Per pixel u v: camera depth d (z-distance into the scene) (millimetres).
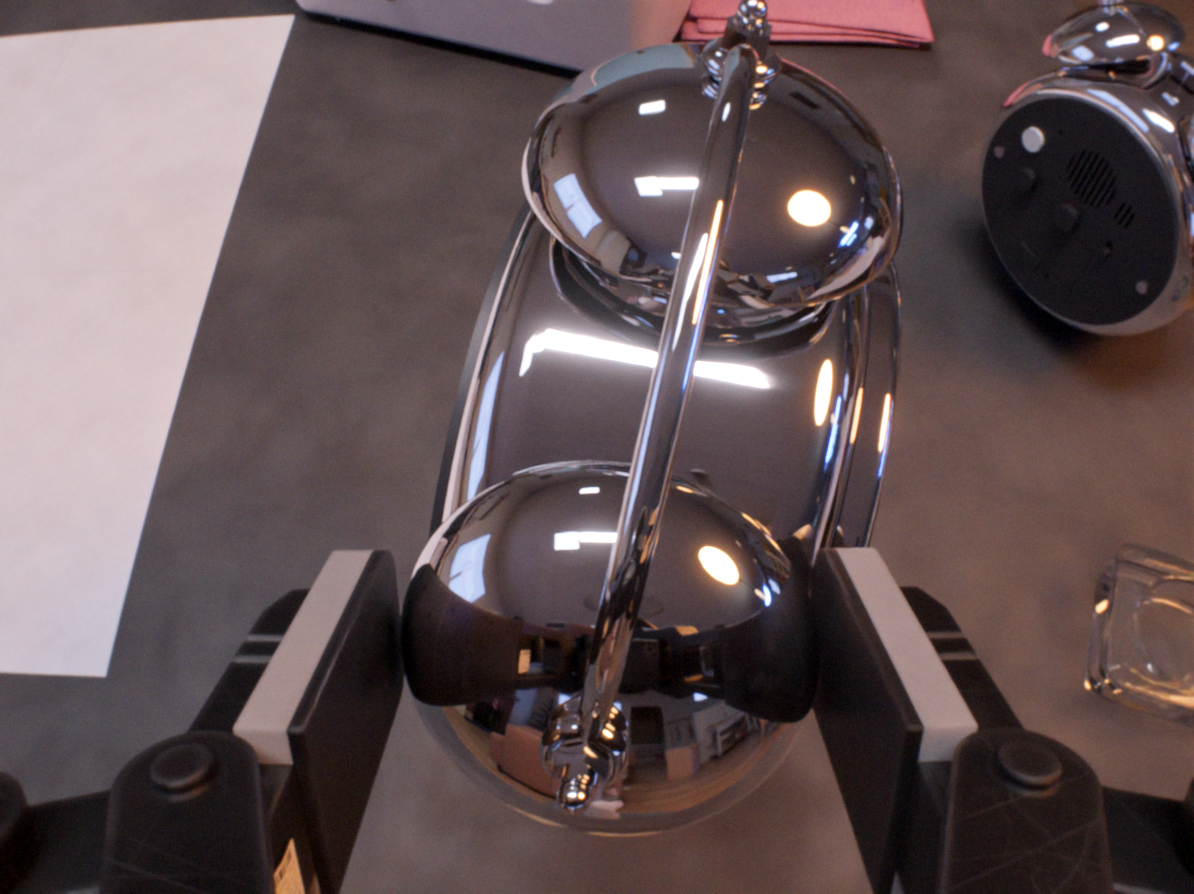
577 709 92
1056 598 348
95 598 354
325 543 365
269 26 538
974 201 455
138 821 66
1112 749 319
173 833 65
